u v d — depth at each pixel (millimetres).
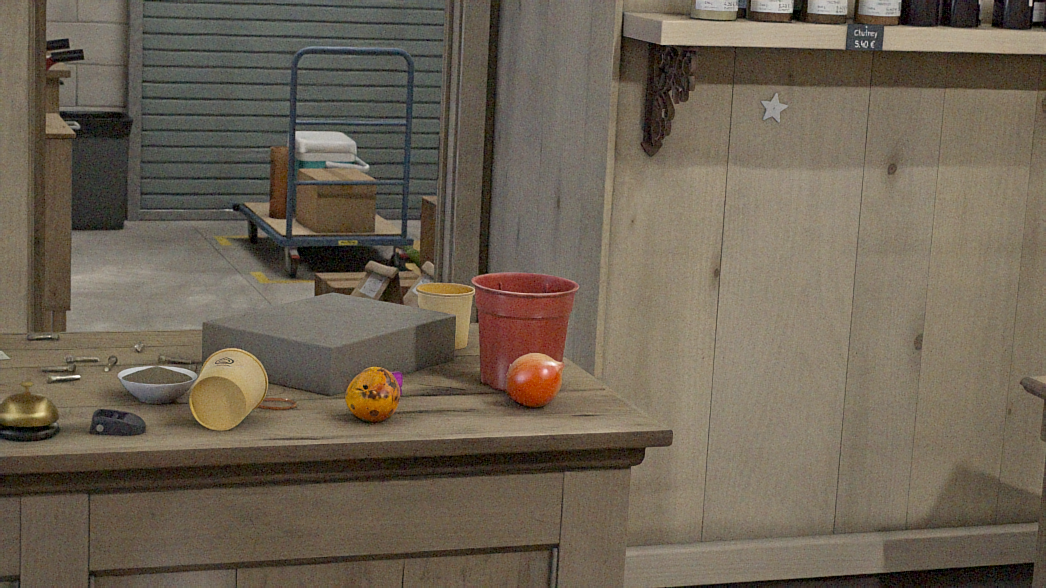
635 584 4452
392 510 2909
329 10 9999
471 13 4951
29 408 2741
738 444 4528
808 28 4138
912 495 4699
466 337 3427
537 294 3089
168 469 2776
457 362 3320
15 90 4645
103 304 7993
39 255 4881
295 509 2862
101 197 9551
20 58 4634
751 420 4527
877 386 4613
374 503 2898
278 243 8693
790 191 4445
